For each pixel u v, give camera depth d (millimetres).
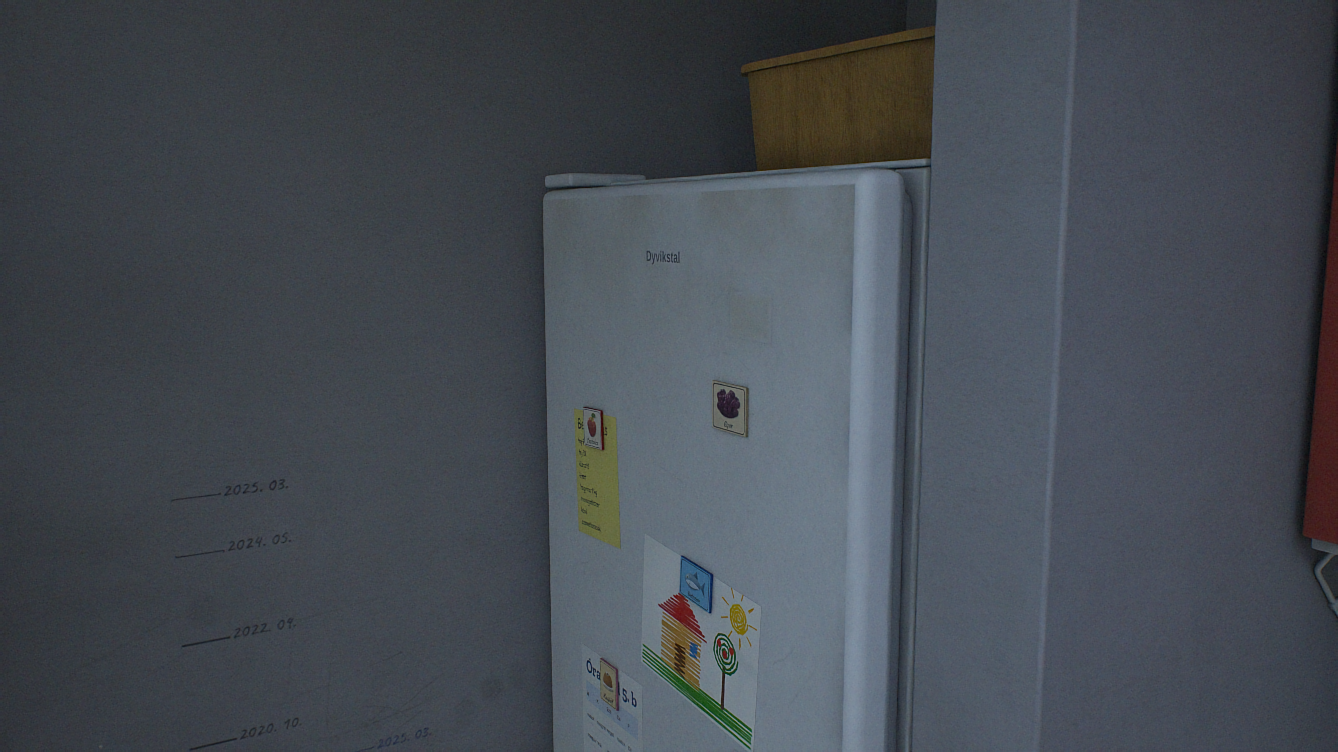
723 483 981
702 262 982
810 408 861
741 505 958
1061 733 730
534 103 1331
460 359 1322
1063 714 728
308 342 1224
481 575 1374
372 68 1223
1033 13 674
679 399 1037
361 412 1266
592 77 1368
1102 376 705
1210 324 761
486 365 1341
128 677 1168
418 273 1281
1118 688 758
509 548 1390
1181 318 742
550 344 1287
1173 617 783
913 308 836
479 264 1320
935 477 780
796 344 870
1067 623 718
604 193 1141
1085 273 683
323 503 1256
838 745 864
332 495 1260
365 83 1221
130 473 1144
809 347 856
